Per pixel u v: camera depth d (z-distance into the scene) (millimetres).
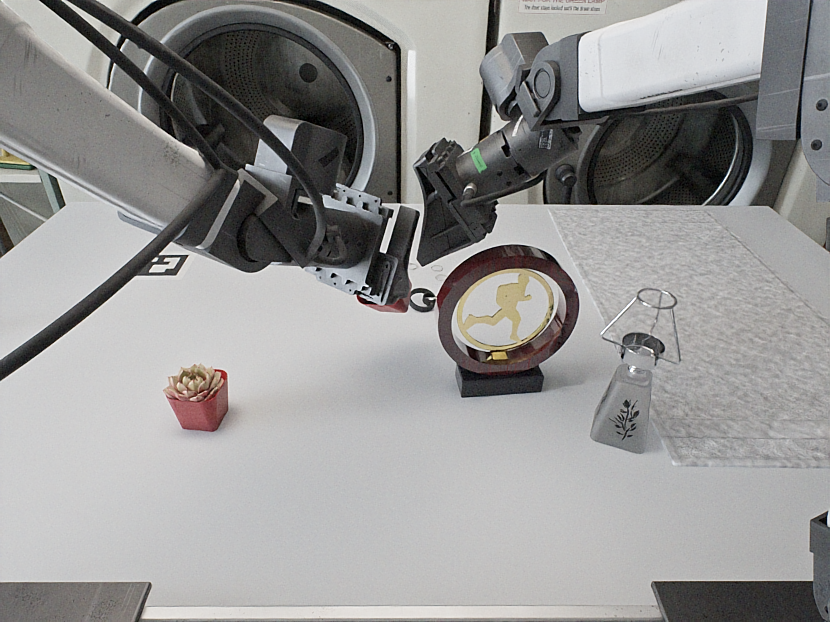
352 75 1170
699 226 1085
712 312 839
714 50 339
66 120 298
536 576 497
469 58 1150
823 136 274
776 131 293
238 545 519
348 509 552
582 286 904
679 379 712
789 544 525
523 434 637
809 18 268
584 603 477
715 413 662
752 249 1008
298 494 566
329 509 552
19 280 902
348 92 1206
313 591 483
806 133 281
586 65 426
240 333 790
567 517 547
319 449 615
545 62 456
